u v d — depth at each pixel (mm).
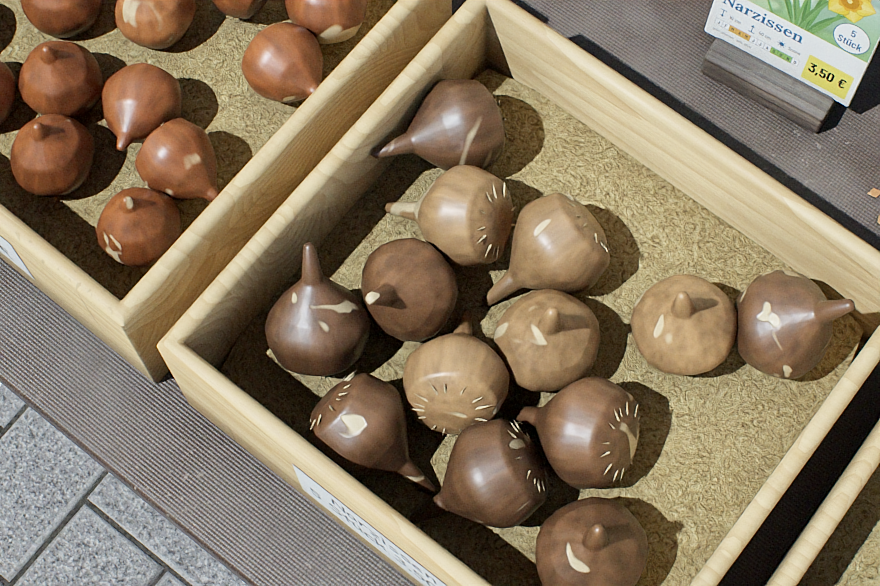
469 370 693
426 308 713
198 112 791
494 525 686
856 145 819
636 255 759
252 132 788
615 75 740
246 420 689
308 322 705
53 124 750
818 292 709
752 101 830
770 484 669
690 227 767
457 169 733
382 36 751
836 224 711
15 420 1574
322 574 743
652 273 756
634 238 763
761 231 752
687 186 767
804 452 673
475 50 786
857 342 745
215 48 804
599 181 775
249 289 727
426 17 778
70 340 788
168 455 765
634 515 713
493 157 754
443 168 758
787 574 654
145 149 746
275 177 743
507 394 734
